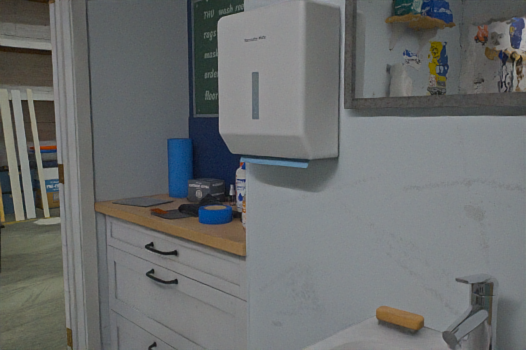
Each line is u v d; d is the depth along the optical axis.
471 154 0.904
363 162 1.080
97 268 2.134
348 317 1.148
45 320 3.095
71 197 2.112
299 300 1.261
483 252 0.903
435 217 0.966
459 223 0.931
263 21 1.084
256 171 1.341
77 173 2.051
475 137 0.896
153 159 2.295
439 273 0.970
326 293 1.191
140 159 2.249
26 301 3.420
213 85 2.222
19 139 6.323
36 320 3.095
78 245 2.099
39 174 6.388
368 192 1.077
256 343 1.402
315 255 1.207
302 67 1.017
